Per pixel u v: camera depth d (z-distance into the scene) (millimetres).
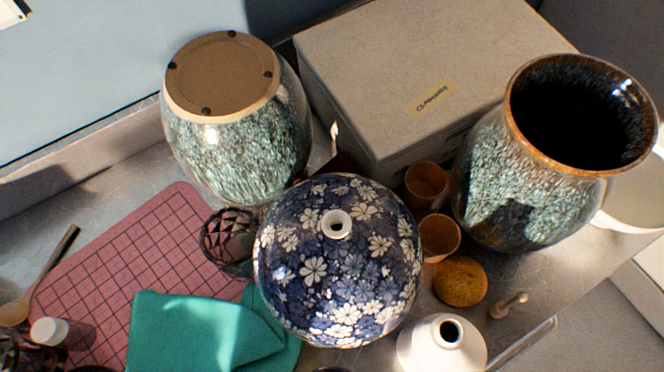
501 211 494
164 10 580
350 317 434
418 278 474
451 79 620
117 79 625
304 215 451
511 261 637
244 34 484
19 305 625
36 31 510
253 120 448
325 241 430
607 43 1052
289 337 590
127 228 675
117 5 539
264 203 591
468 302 591
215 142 452
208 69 468
